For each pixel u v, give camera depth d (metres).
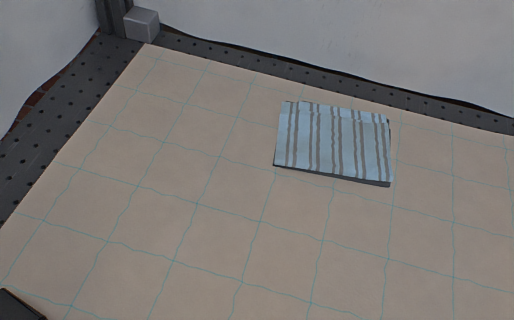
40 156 0.510
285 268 0.452
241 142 0.554
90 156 0.515
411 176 0.547
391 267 0.464
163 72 0.621
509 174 0.564
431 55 0.602
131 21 0.636
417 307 0.439
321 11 0.598
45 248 0.439
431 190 0.536
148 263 0.440
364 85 0.649
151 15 0.645
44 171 0.496
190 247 0.456
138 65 0.625
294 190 0.515
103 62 0.623
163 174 0.509
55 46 0.578
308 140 0.555
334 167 0.525
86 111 0.561
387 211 0.509
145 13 0.647
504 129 0.619
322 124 0.576
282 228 0.481
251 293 0.431
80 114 0.557
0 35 0.489
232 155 0.539
